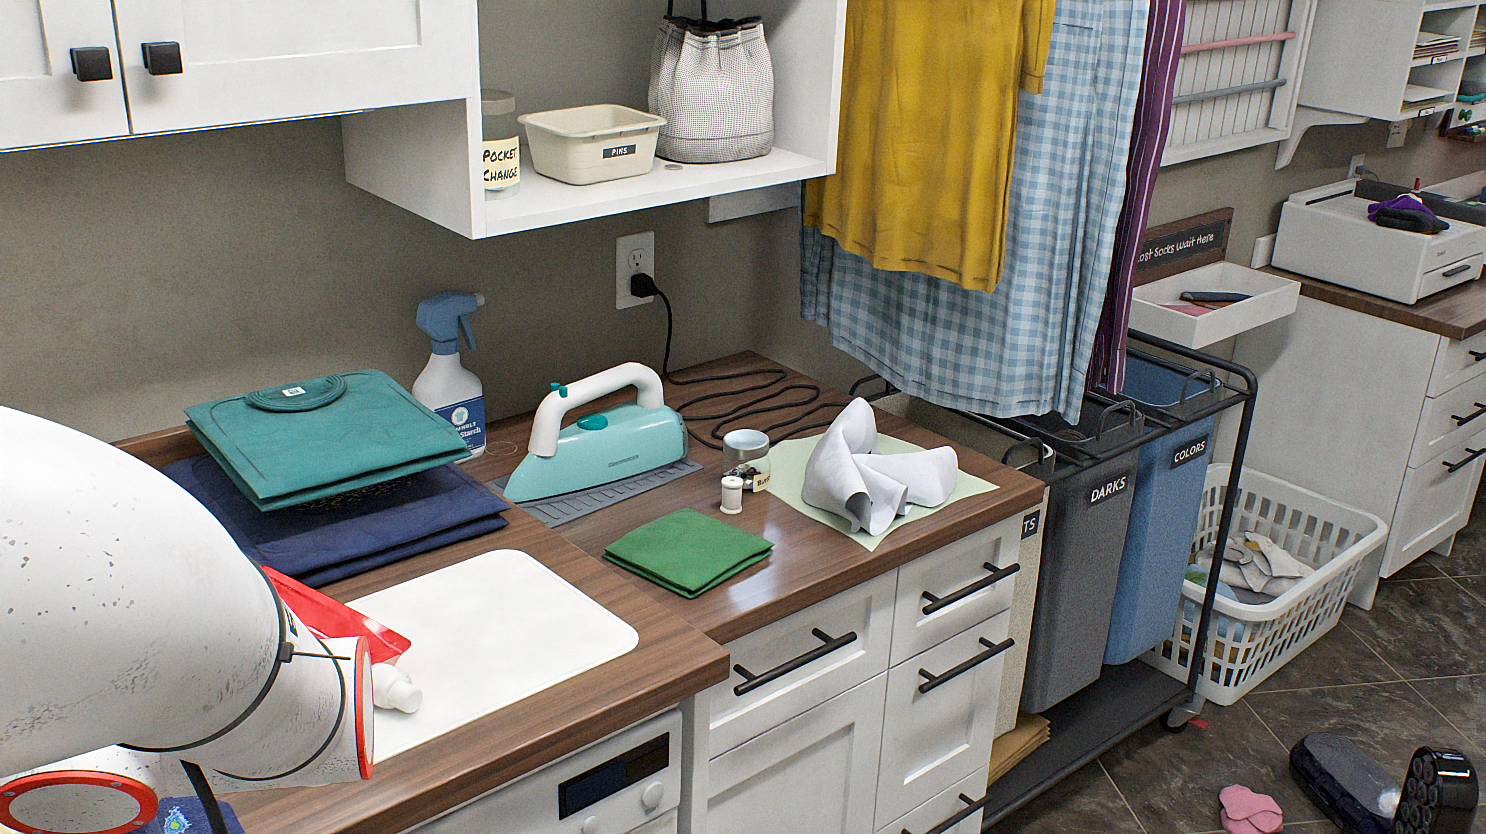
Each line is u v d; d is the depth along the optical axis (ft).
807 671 5.658
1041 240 5.949
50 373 5.152
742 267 7.351
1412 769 7.839
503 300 6.400
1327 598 10.297
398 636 4.161
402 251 5.963
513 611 4.516
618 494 5.911
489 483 5.961
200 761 1.804
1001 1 5.436
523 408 6.690
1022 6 5.401
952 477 6.045
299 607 4.201
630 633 4.421
